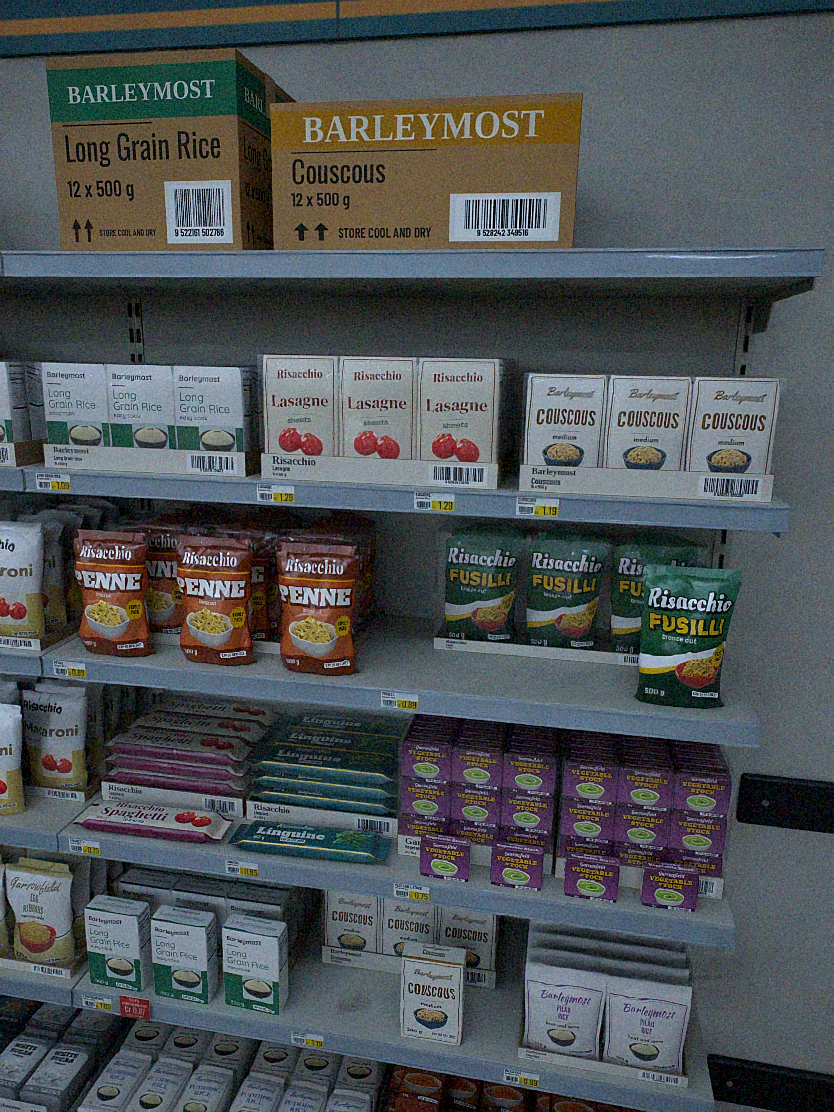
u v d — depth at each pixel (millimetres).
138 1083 1675
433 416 1231
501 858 1381
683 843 1365
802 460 1543
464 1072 1471
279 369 1264
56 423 1360
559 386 1183
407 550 1672
